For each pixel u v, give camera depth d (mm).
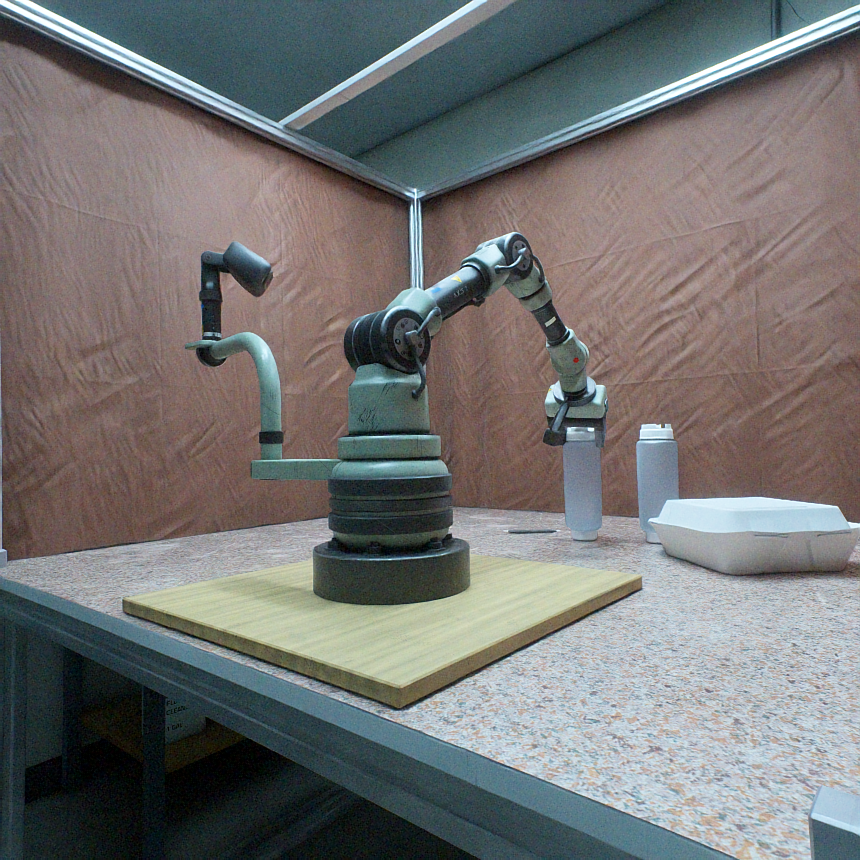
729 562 772
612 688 425
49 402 1071
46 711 1943
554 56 2179
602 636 539
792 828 274
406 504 624
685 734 358
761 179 1238
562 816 306
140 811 1825
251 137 1418
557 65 2192
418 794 386
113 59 1147
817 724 371
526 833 343
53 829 1761
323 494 1549
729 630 552
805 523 781
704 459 1304
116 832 1732
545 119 2221
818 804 245
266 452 777
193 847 1652
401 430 648
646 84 1988
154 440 1211
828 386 1155
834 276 1151
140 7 1916
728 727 367
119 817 1801
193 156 1295
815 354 1170
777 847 261
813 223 1174
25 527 1040
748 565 771
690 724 371
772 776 314
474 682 440
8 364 1033
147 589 773
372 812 1776
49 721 1949
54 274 1087
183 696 572
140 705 2039
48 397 1070
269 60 2166
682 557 878
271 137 1426
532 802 317
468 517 1461
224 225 1352
